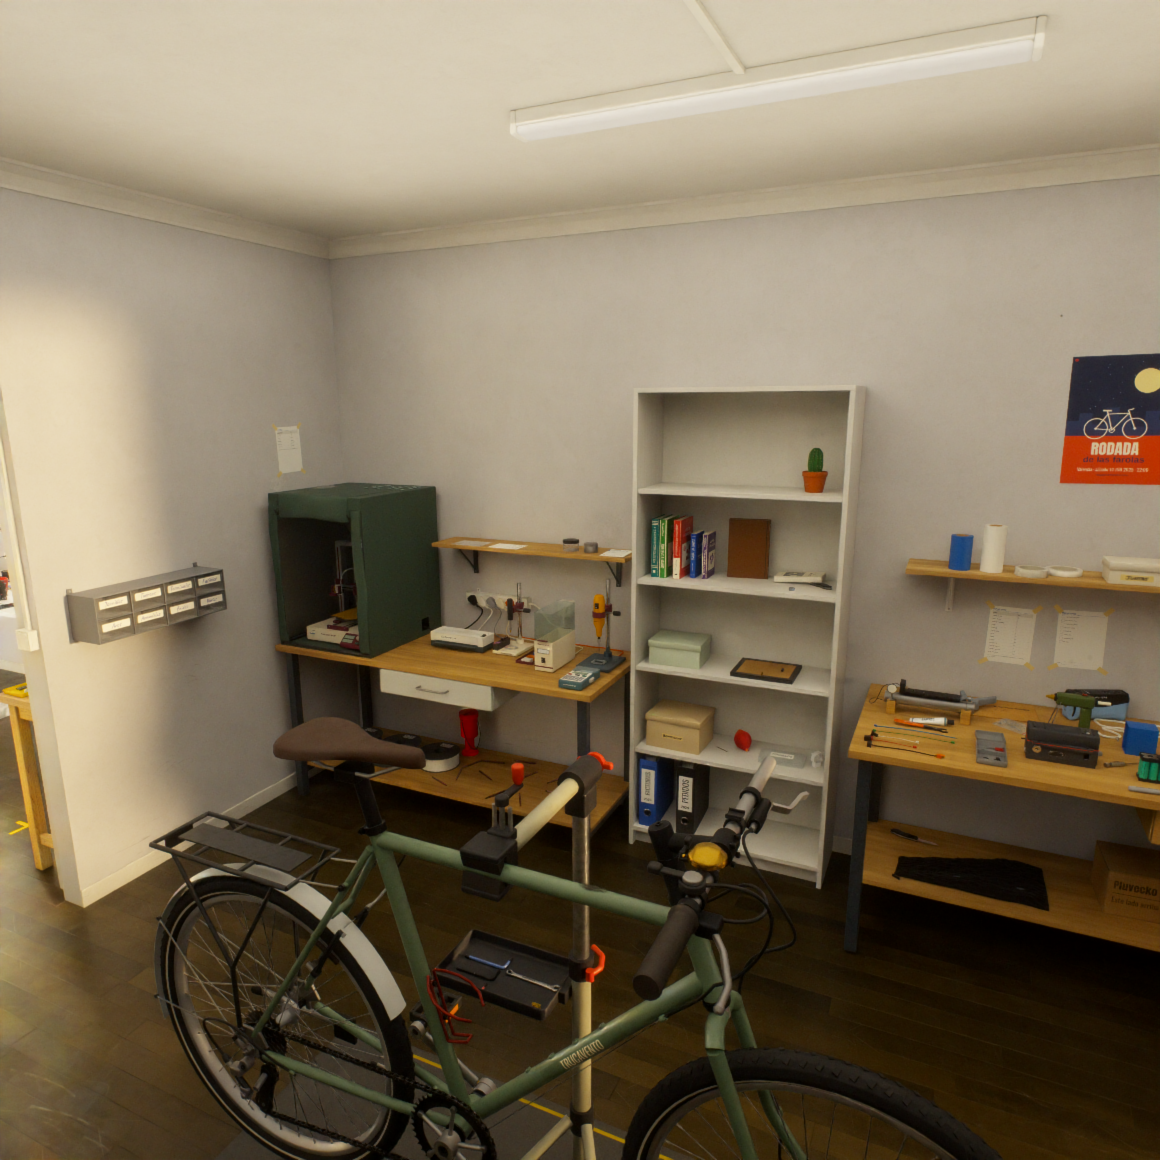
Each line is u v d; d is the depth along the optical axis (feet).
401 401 12.769
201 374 10.885
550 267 11.252
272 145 7.924
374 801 4.569
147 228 9.993
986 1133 6.872
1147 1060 7.621
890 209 9.335
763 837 11.002
